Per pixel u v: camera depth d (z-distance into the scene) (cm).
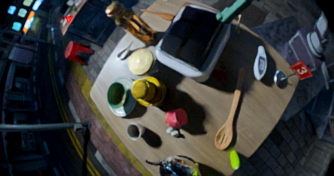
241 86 38.6
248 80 38.6
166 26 51.9
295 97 40.8
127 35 59.9
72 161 205.0
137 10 155.7
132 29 40.3
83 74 190.7
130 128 50.8
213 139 42.1
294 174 61.0
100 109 63.4
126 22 36.0
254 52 37.6
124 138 56.3
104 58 170.4
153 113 51.4
